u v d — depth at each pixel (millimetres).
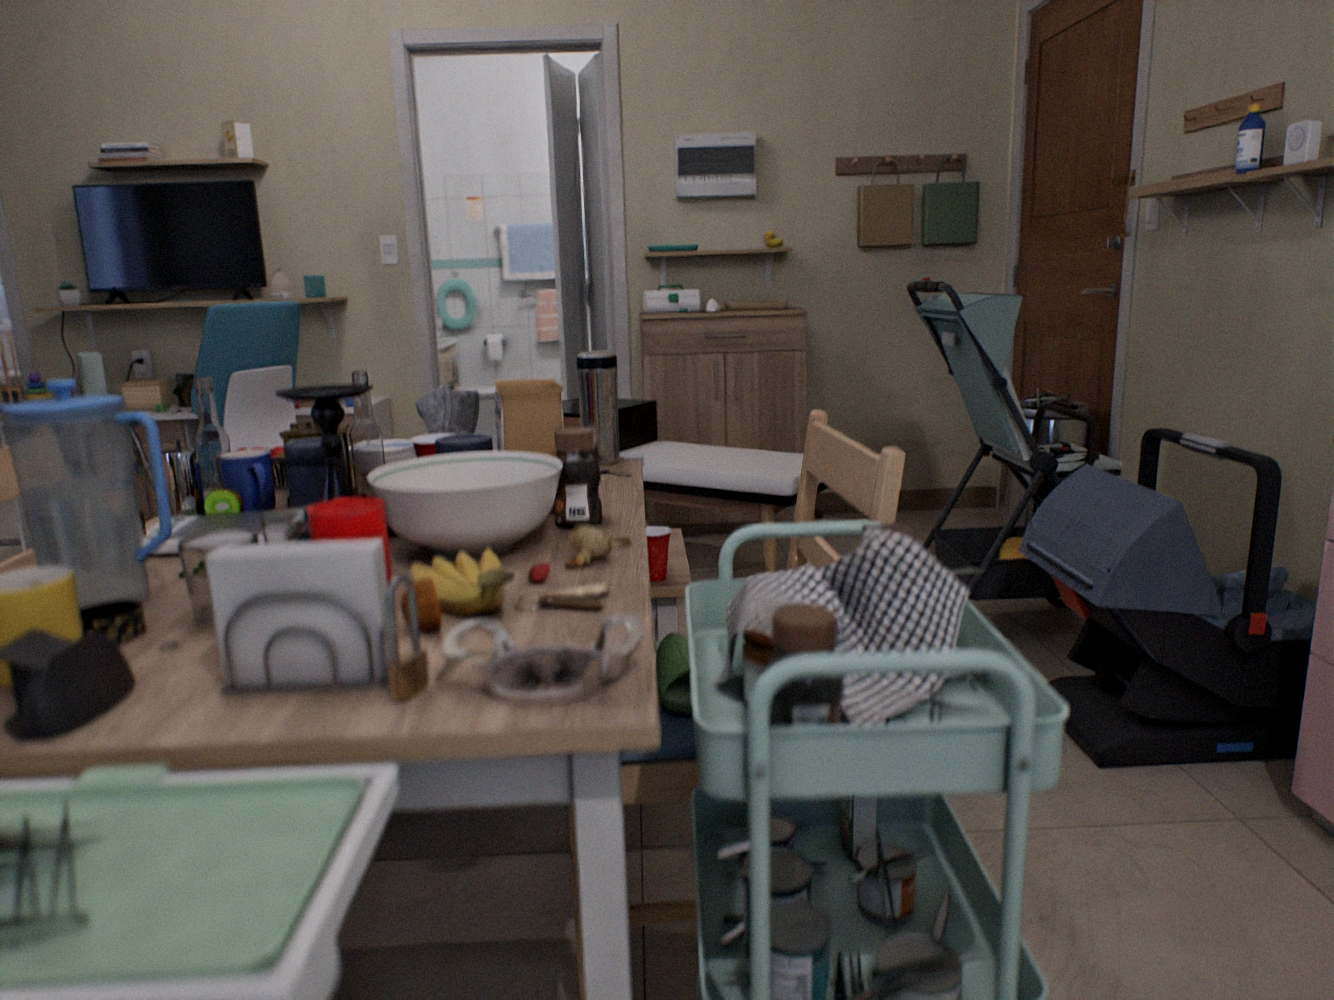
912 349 4230
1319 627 1770
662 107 3963
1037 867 1759
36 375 3898
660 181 4031
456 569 1083
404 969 1550
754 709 774
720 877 1166
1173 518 1923
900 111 3996
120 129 3916
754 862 807
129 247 3896
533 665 876
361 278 4084
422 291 4093
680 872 1779
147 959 513
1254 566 1926
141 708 829
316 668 856
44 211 3981
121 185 3840
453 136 6228
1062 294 3624
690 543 3973
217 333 3053
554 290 6394
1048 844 1827
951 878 1150
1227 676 2016
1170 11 2838
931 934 1054
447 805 827
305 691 851
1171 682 2075
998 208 4101
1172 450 2918
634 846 1866
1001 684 973
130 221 3873
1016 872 807
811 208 4076
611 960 859
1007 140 4037
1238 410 2591
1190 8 2738
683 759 1332
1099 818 1907
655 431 3569
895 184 3994
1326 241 2240
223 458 1509
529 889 1744
